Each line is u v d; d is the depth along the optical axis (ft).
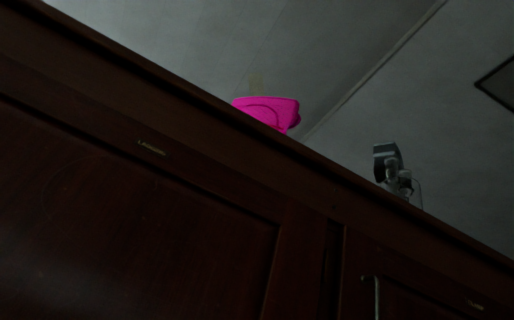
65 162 1.297
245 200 1.606
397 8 7.611
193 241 1.375
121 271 1.192
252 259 1.458
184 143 1.666
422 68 8.708
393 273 1.813
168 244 1.320
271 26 8.117
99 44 1.674
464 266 2.207
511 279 2.382
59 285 1.086
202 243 1.388
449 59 8.375
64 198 1.229
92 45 1.676
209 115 1.841
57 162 1.283
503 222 12.594
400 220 2.143
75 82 1.555
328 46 8.506
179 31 8.339
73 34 1.650
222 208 1.529
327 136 11.249
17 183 1.182
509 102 8.873
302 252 1.604
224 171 1.636
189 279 1.289
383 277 1.791
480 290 2.156
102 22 8.227
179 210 1.416
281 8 7.731
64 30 1.643
